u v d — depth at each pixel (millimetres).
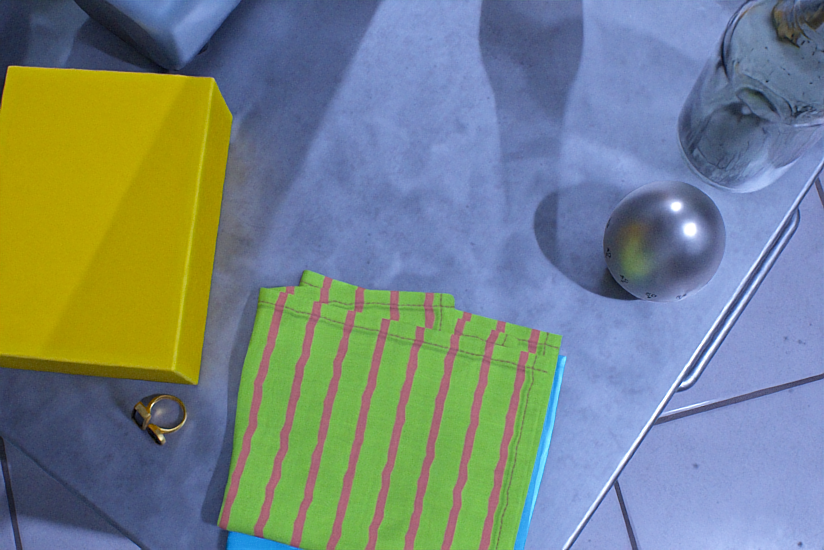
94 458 569
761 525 1381
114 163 547
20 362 548
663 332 575
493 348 570
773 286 1451
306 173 601
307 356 568
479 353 569
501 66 612
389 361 567
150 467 567
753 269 582
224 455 567
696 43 612
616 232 537
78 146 550
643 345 574
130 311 529
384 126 606
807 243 1463
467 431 559
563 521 555
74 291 532
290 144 605
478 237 590
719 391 1422
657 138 600
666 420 1415
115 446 570
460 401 562
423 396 562
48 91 557
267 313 570
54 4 629
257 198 599
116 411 574
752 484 1393
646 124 602
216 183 582
